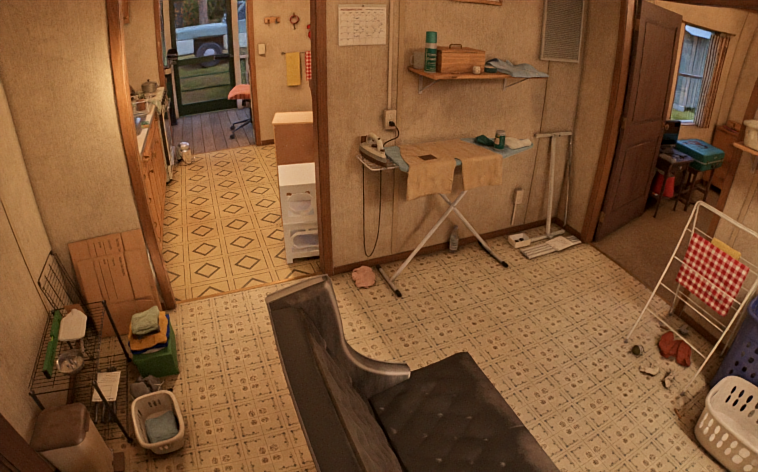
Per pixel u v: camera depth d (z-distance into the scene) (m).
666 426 1.759
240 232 3.447
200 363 2.214
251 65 4.759
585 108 3.079
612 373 2.143
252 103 5.035
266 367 2.227
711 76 3.745
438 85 2.615
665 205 4.082
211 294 2.742
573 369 2.200
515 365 2.254
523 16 2.599
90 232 2.153
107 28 1.719
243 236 3.394
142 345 2.000
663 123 3.338
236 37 6.281
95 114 1.891
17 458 1.082
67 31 1.631
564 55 2.858
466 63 2.347
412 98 2.590
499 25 2.568
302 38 4.850
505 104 2.881
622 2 2.432
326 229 2.776
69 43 1.662
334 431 0.836
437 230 3.168
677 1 2.043
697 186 4.220
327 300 1.322
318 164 2.565
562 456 1.713
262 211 3.766
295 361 1.014
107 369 2.002
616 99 2.767
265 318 2.570
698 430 1.644
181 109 6.547
